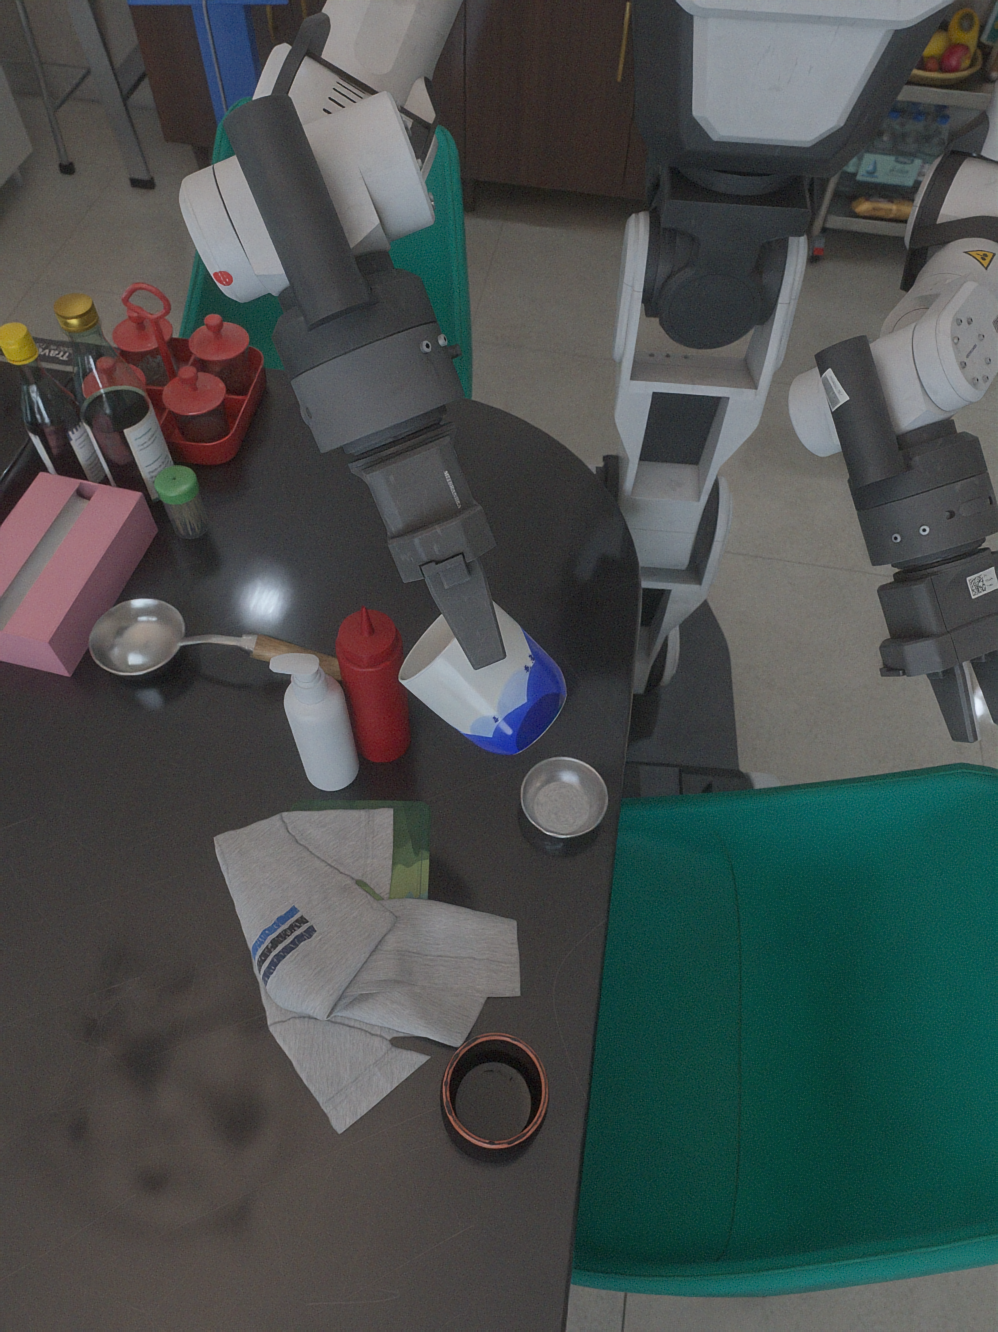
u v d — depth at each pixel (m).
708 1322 1.245
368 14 0.638
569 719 0.896
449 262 1.409
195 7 1.773
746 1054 0.997
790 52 0.666
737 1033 1.013
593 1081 0.991
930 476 0.606
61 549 0.919
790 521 2.062
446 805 0.842
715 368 1.001
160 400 1.108
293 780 0.851
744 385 0.966
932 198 0.751
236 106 1.338
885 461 0.597
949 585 0.623
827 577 1.975
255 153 0.411
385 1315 0.630
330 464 1.078
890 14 0.632
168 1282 0.637
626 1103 0.980
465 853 0.817
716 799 1.015
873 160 2.503
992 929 0.729
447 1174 0.678
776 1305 1.258
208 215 0.450
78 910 0.779
